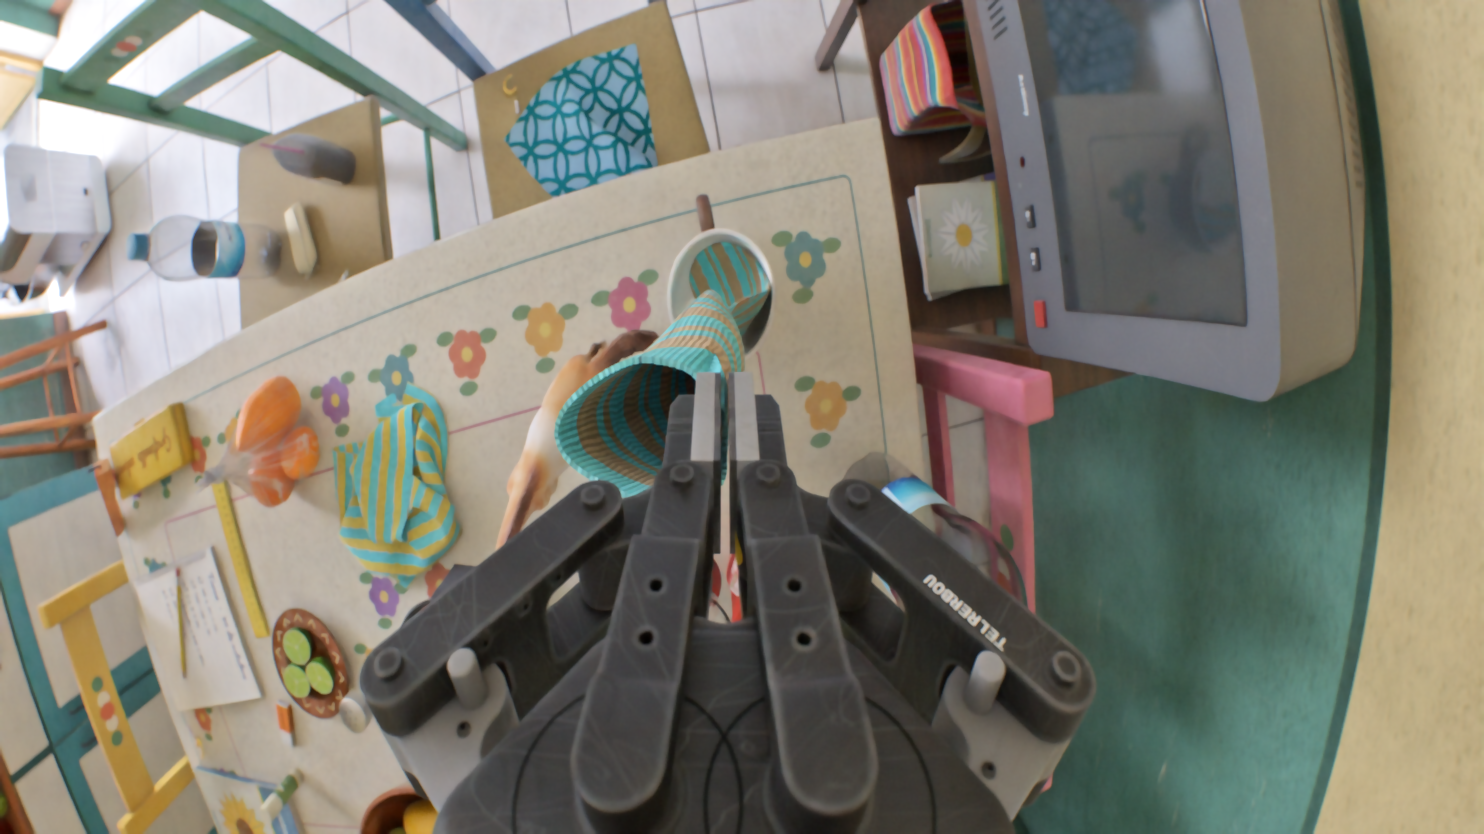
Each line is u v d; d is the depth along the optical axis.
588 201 0.577
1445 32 0.154
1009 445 0.481
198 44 1.237
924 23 0.740
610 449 0.201
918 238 0.970
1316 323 0.214
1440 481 0.229
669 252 0.583
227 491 0.638
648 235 0.581
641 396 0.232
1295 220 0.206
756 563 0.091
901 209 0.975
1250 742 0.520
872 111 1.254
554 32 1.244
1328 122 0.193
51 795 0.823
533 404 0.610
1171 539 0.715
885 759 0.070
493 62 1.257
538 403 0.610
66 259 1.193
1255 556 0.525
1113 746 0.899
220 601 0.657
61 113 1.254
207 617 0.663
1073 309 0.441
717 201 0.574
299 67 1.257
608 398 0.206
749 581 0.100
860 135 0.558
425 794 0.089
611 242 0.583
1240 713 0.547
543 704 0.080
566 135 0.855
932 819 0.063
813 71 1.245
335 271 0.898
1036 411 0.427
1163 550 0.737
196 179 1.304
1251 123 0.207
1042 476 1.133
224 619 0.662
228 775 0.712
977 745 0.076
